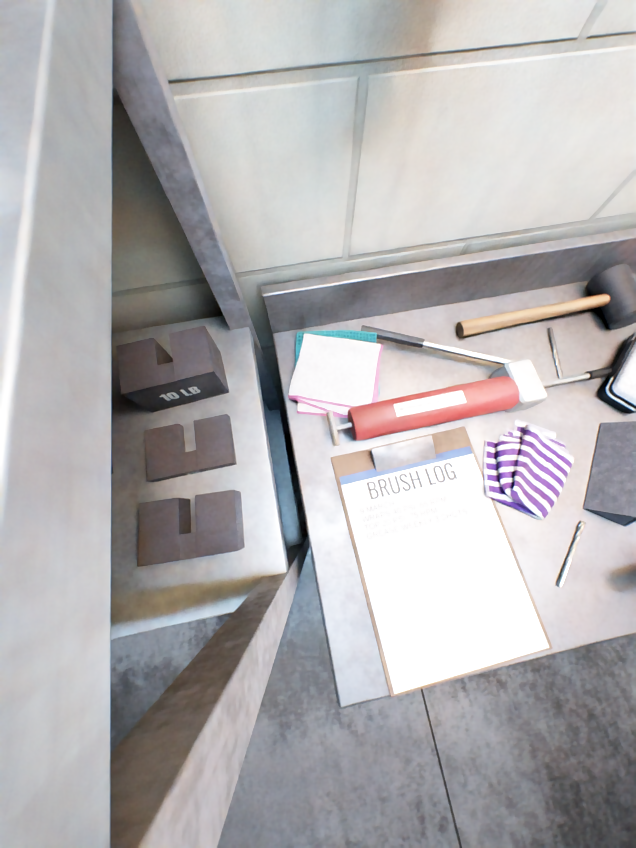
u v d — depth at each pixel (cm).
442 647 40.1
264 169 31.8
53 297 7.6
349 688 39.0
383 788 104.6
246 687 15.1
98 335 9.1
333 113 28.5
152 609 37.1
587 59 28.4
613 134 35.6
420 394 46.4
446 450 48.2
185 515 38.8
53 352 7.2
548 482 45.1
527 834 101.4
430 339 54.7
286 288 45.6
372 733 109.1
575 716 111.1
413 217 40.9
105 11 14.5
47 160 8.3
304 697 112.1
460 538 44.2
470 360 53.5
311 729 109.3
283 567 38.7
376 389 50.4
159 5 20.9
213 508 37.3
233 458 41.4
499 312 56.5
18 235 7.1
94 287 9.4
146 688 112.4
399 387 51.8
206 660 16.1
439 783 105.1
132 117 22.8
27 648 5.3
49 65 9.3
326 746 107.9
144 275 41.1
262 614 22.4
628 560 43.9
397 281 48.0
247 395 45.7
